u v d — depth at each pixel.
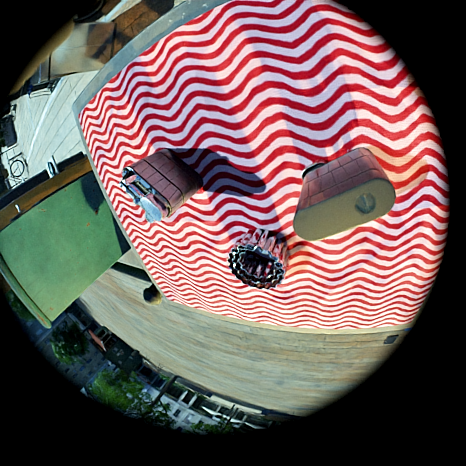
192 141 0.182
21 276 0.338
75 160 1.884
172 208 0.161
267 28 0.105
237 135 0.160
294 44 0.104
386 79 0.083
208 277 0.271
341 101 0.109
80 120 0.251
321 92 0.113
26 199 0.828
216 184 0.193
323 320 0.214
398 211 0.118
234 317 0.301
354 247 0.153
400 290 0.141
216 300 0.295
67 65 1.002
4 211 0.689
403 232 0.122
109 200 0.306
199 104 0.160
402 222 0.119
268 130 0.146
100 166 0.273
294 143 0.142
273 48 0.112
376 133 0.106
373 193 0.073
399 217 0.119
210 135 0.170
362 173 0.080
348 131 0.117
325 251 0.170
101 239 0.590
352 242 0.152
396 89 0.082
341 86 0.104
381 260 0.143
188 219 0.233
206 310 0.330
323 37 0.091
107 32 1.120
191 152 0.188
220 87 0.146
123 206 0.290
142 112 0.191
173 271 0.308
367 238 0.143
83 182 0.549
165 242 0.278
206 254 0.249
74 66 1.065
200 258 0.258
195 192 0.190
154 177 0.165
